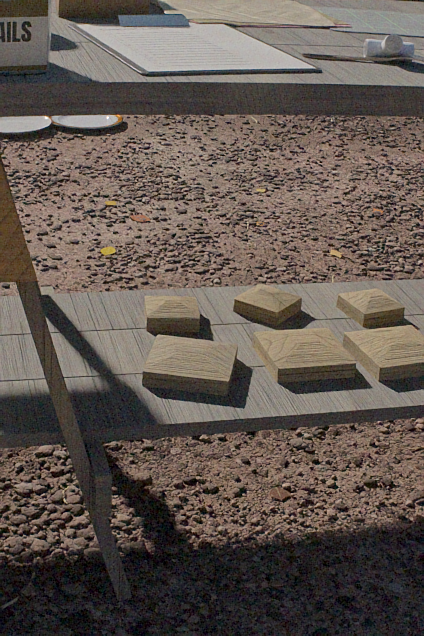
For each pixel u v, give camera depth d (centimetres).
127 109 121.0
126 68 125.8
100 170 338.4
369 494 187.2
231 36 145.7
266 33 152.1
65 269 267.3
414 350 171.4
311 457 197.0
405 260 286.0
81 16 155.2
